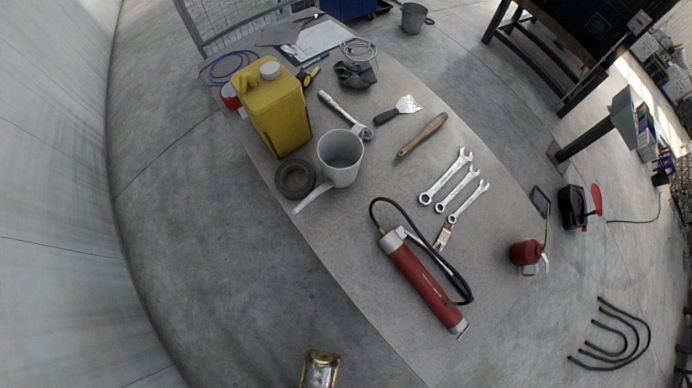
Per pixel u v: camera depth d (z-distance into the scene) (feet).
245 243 4.795
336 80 2.706
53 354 1.136
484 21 7.948
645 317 3.389
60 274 2.070
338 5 5.929
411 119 2.531
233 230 4.879
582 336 3.719
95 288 2.854
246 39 3.048
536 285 4.411
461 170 2.339
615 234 4.711
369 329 4.258
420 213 2.190
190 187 5.191
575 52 4.132
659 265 4.025
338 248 2.085
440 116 2.418
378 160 2.361
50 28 2.756
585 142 4.271
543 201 5.121
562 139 5.872
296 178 2.293
